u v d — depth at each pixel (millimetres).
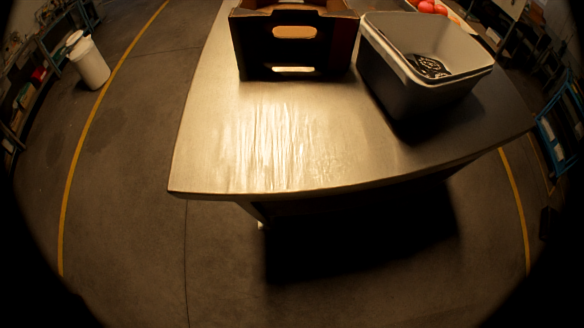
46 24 1324
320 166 253
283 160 258
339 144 273
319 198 766
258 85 340
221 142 271
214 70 363
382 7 570
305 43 318
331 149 268
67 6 1724
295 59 343
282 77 353
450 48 367
